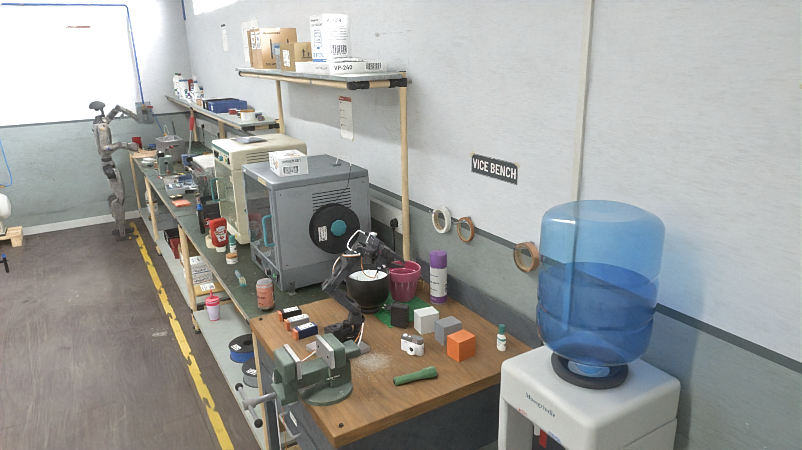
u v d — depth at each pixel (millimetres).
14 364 3278
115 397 2938
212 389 2984
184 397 2922
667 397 1314
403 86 2161
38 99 5402
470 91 1912
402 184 2287
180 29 5881
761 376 1210
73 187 5740
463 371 1673
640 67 1334
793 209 1097
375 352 1790
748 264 1192
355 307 1764
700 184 1254
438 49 2032
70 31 5396
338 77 2089
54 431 2686
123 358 3310
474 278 2085
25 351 3418
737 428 1279
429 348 1804
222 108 4073
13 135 5372
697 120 1235
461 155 2022
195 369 3174
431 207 2262
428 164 2225
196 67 5764
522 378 1371
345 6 2613
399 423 1556
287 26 3309
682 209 1303
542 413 1323
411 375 1618
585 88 1473
